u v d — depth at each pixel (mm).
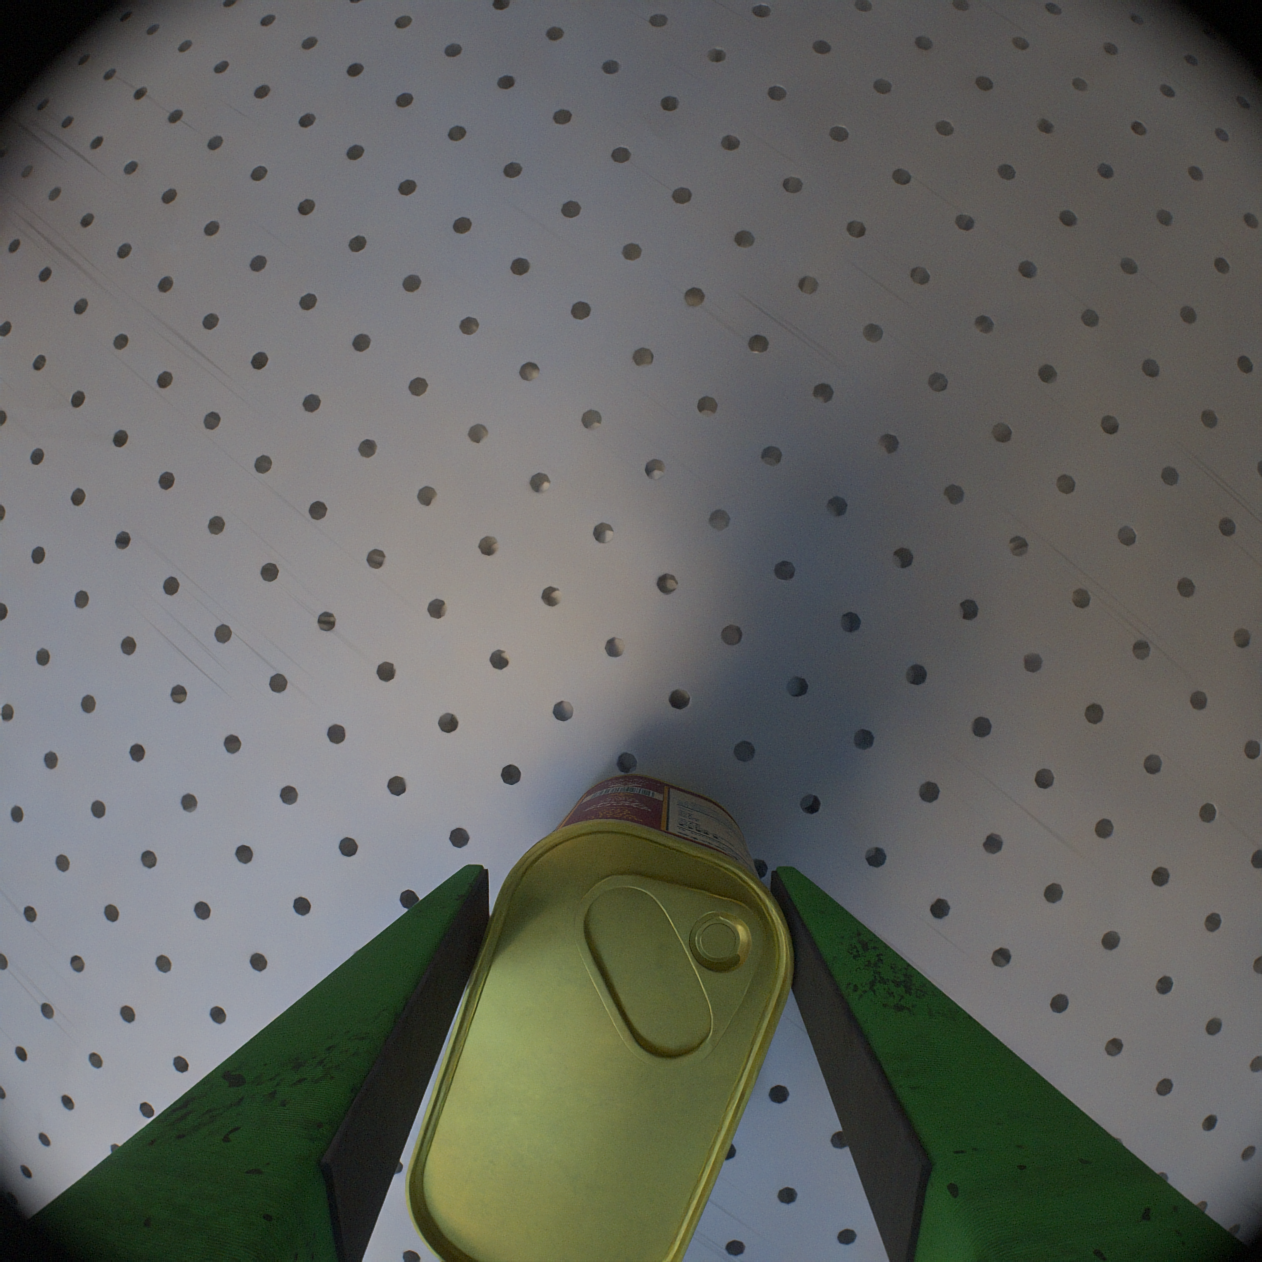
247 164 230
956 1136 75
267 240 228
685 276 222
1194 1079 208
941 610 216
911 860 214
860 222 220
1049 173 218
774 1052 214
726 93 223
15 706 228
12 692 228
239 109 231
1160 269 215
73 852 225
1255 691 211
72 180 233
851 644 216
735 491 219
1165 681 212
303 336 227
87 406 230
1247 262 214
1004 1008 211
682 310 221
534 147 225
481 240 225
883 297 219
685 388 221
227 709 224
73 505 229
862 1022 100
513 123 226
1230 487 213
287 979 221
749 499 219
